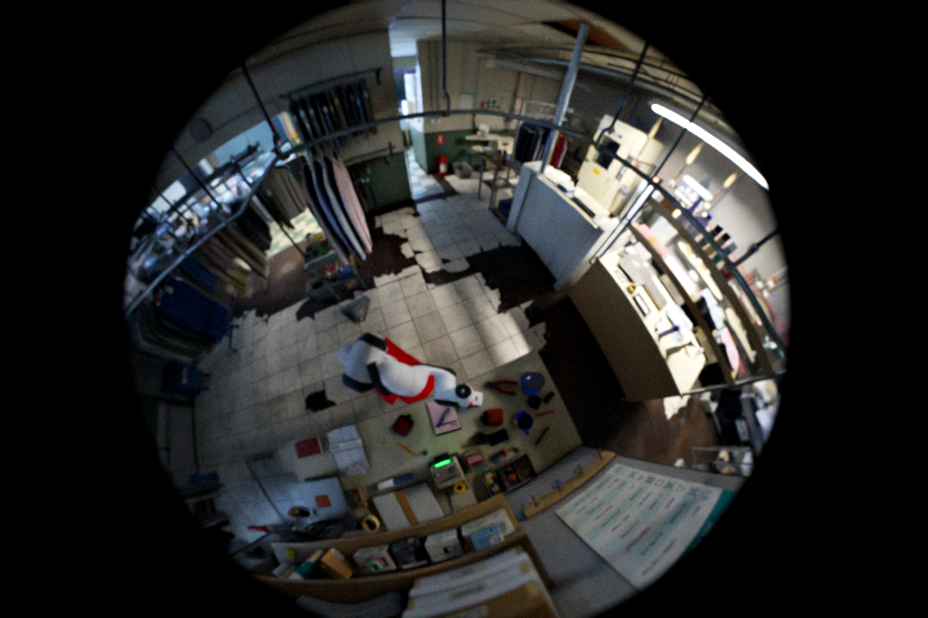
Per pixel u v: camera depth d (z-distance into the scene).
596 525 0.347
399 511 0.763
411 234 2.916
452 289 2.478
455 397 0.756
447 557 0.409
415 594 0.183
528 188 2.169
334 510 0.691
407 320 2.284
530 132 1.719
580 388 1.949
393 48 1.607
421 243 2.827
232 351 1.966
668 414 1.700
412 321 2.279
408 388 0.606
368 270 2.608
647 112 1.529
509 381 1.126
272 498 1.199
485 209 3.250
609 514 0.359
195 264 1.000
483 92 2.416
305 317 2.271
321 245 1.738
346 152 2.076
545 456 0.939
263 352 2.011
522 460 0.932
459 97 2.426
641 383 1.503
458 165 3.786
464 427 1.027
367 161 2.353
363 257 1.301
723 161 0.924
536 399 1.051
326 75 1.052
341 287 2.477
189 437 1.166
